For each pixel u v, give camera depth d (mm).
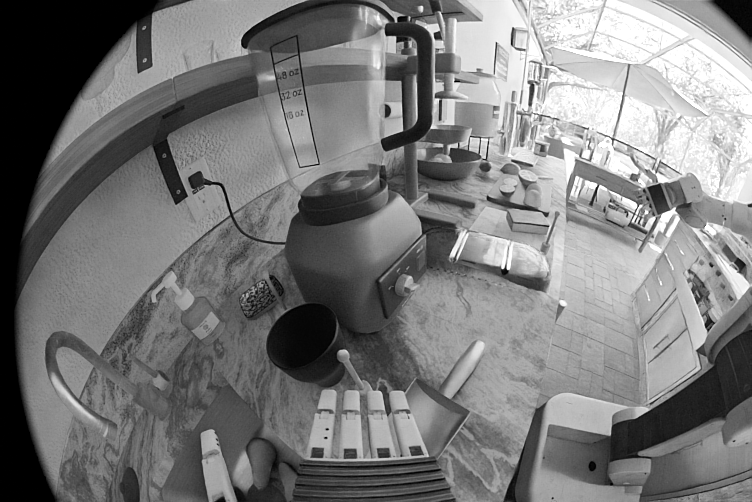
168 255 249
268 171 389
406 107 407
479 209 622
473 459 246
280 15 51
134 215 150
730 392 171
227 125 240
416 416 276
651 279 1415
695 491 382
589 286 1795
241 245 393
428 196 652
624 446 453
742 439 121
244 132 283
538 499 594
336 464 98
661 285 1203
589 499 566
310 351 300
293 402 280
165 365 272
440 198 640
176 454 204
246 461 367
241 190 351
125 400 169
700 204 320
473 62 856
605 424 739
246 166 333
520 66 1569
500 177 781
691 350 786
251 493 292
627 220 2198
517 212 555
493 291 417
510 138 1014
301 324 279
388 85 539
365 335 354
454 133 402
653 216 380
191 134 184
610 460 479
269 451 362
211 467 78
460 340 351
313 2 50
